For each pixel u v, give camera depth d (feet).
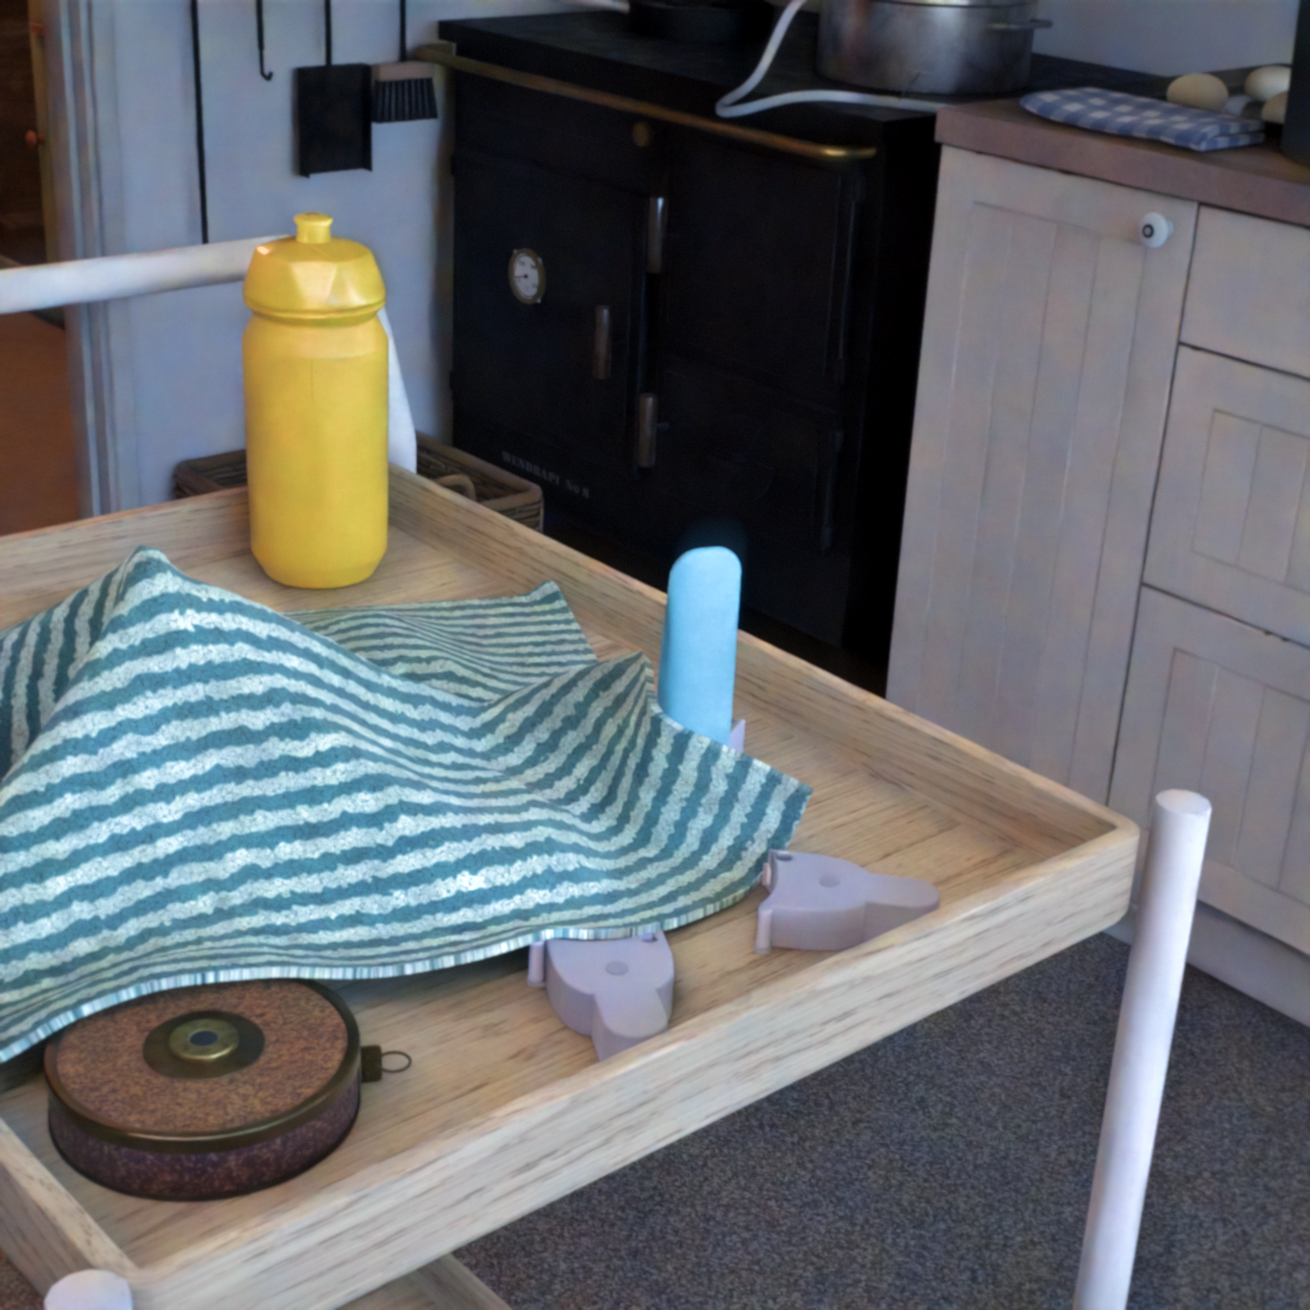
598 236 8.772
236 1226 1.950
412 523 3.881
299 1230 1.970
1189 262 6.499
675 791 2.763
